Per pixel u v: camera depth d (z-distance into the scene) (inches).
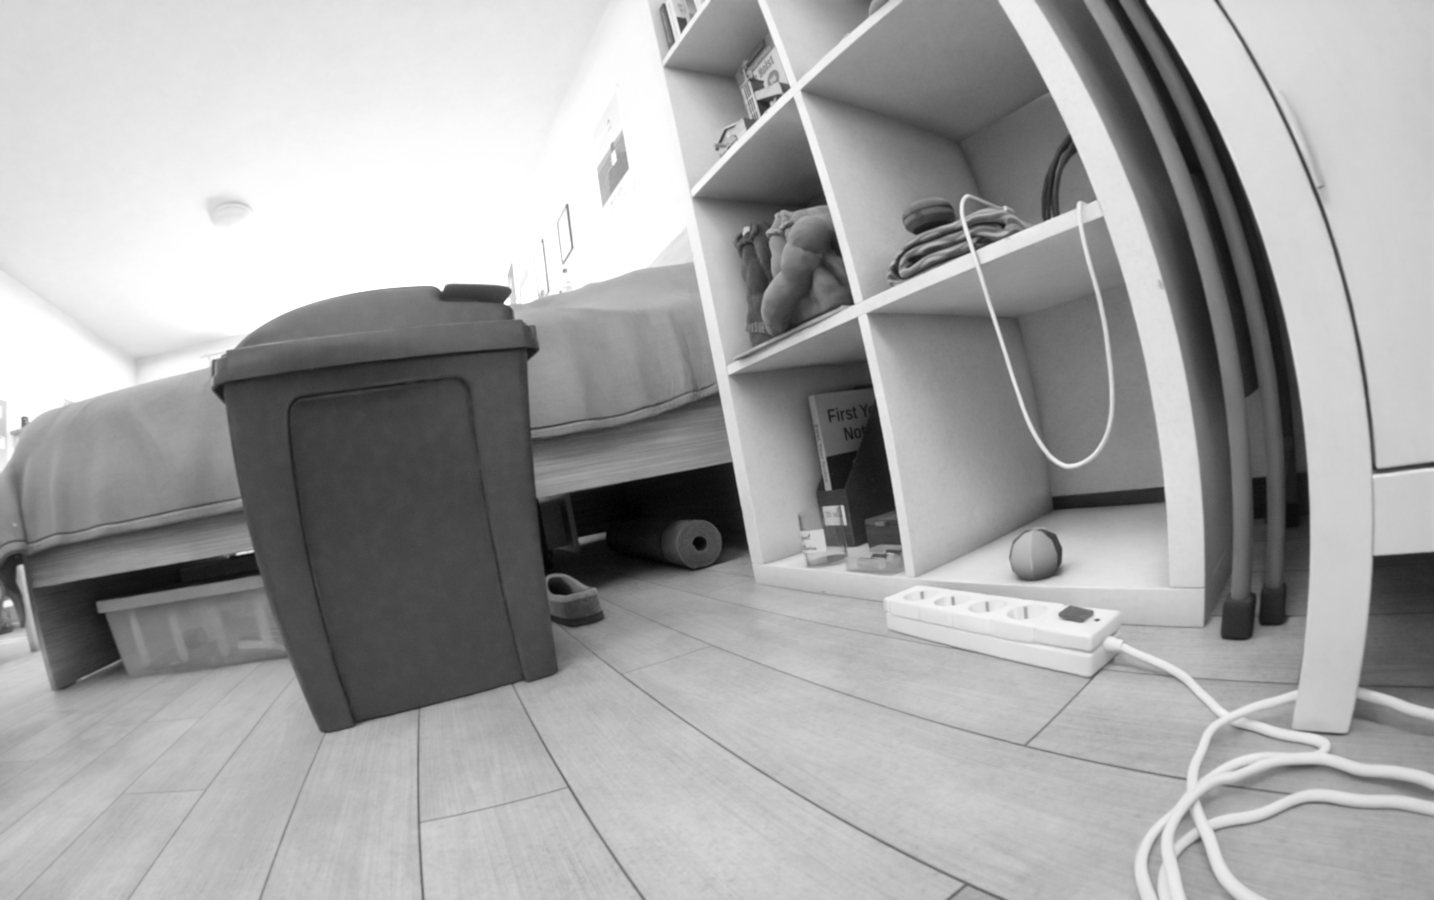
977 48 22.61
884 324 27.26
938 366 28.91
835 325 28.84
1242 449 11.40
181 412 28.64
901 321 27.90
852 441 41.93
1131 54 11.10
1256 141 6.09
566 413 42.06
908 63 24.49
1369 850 2.66
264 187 101.69
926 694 16.78
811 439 41.81
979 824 9.40
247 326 175.36
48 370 85.08
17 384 68.85
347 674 20.68
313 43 65.85
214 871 7.86
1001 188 32.86
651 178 79.52
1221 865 4.56
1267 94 5.39
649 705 20.87
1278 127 5.48
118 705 19.19
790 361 38.03
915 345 28.20
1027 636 16.34
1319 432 6.34
